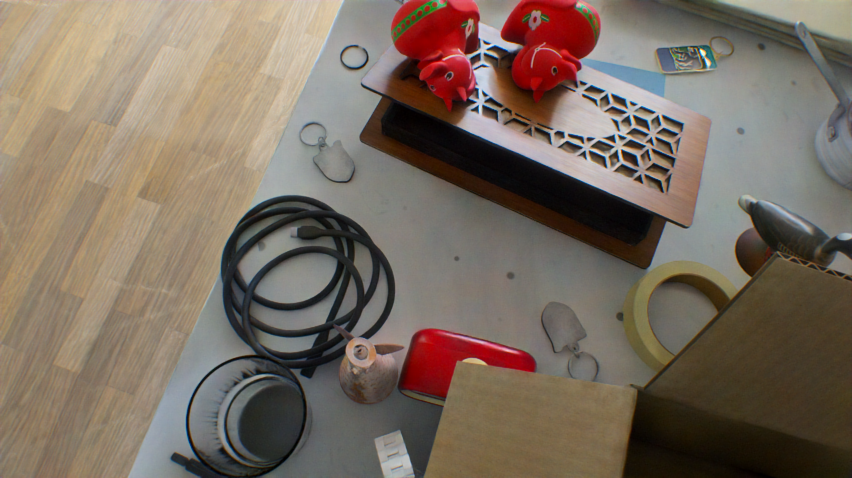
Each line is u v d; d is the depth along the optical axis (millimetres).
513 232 552
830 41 604
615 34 633
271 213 543
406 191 563
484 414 363
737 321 254
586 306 530
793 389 280
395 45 502
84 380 1204
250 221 536
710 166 583
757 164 585
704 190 573
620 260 546
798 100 614
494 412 359
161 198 1347
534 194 542
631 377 510
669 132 541
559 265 542
